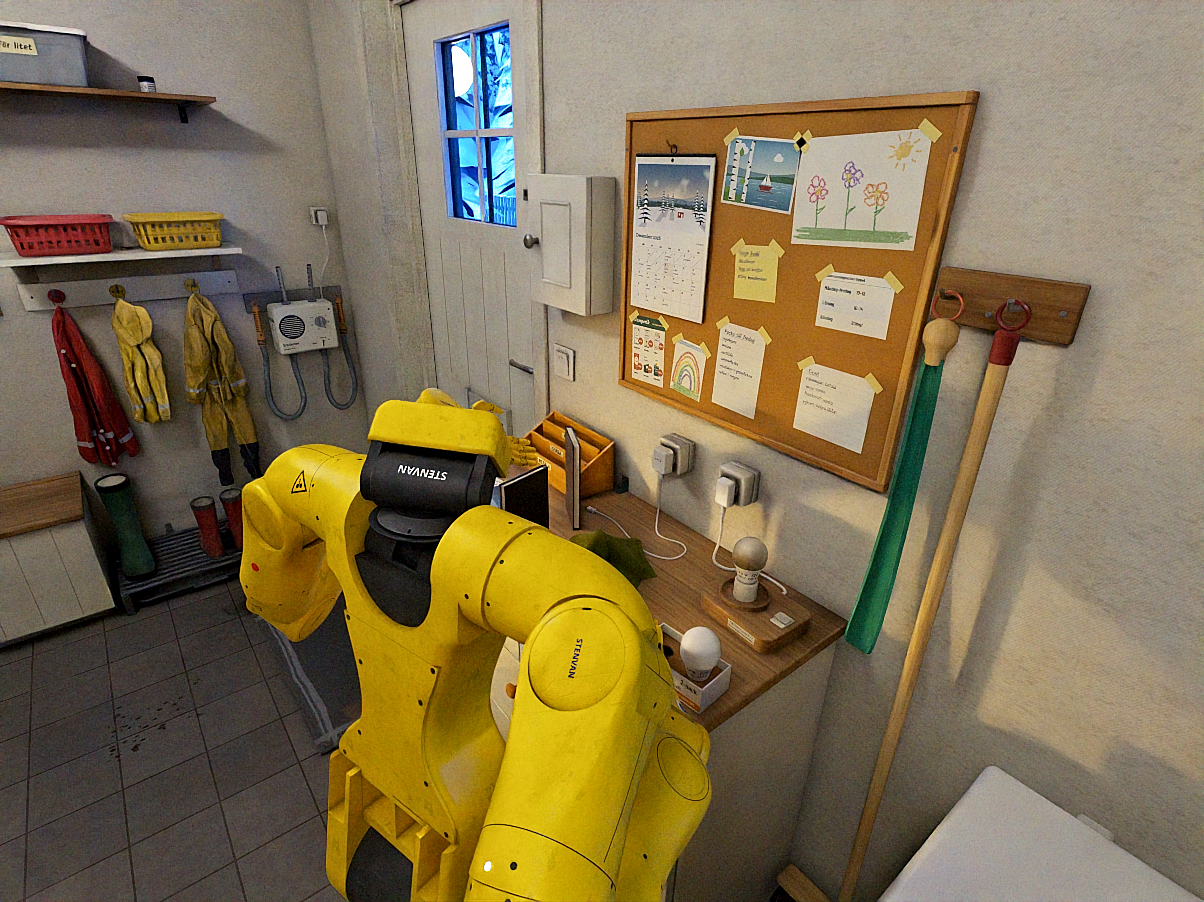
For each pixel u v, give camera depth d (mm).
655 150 1182
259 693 2038
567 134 1388
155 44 2173
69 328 2202
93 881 1503
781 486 1159
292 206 2595
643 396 1405
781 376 1083
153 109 2226
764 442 1141
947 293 807
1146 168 665
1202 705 742
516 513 1157
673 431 1355
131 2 2102
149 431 2546
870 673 1105
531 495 1175
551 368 1674
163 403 2424
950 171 796
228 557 2557
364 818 727
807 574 1162
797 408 1073
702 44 1058
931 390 852
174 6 2171
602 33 1231
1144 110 656
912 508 921
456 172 2132
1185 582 726
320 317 2669
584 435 1578
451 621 549
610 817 398
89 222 2062
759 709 1023
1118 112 672
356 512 620
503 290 1990
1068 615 832
